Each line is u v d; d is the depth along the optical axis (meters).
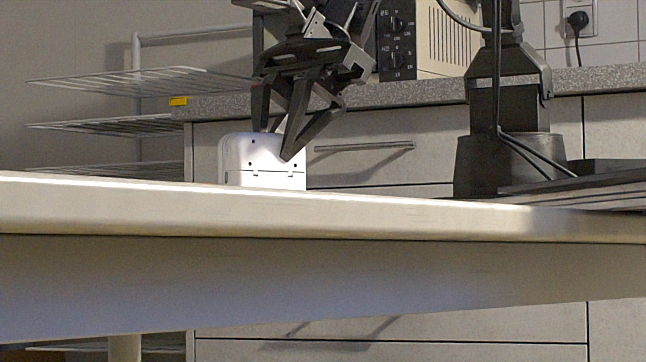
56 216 0.663
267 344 2.917
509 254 1.199
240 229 0.788
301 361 2.879
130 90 3.804
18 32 3.991
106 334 0.773
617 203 1.233
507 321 2.676
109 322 0.775
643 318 2.555
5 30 4.013
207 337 2.986
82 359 3.847
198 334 2.996
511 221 1.074
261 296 0.895
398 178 2.792
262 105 1.526
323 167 2.871
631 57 3.158
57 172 3.450
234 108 2.926
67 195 0.670
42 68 3.946
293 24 1.526
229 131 2.978
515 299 1.205
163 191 0.730
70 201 0.672
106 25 3.849
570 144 2.631
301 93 1.475
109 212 0.694
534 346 2.649
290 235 0.857
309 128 1.488
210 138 3.000
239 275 0.876
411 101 2.740
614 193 1.240
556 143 1.817
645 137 2.565
